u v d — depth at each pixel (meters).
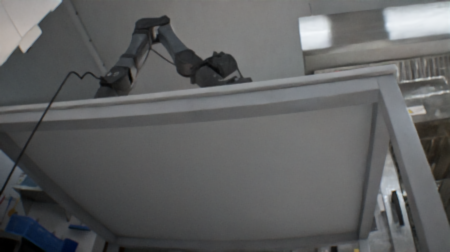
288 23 2.986
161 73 3.396
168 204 1.085
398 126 0.565
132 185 1.009
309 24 2.450
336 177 0.940
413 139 0.535
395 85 0.645
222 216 1.129
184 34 3.078
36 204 2.559
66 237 2.275
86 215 1.185
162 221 1.193
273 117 0.766
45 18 2.964
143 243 1.322
